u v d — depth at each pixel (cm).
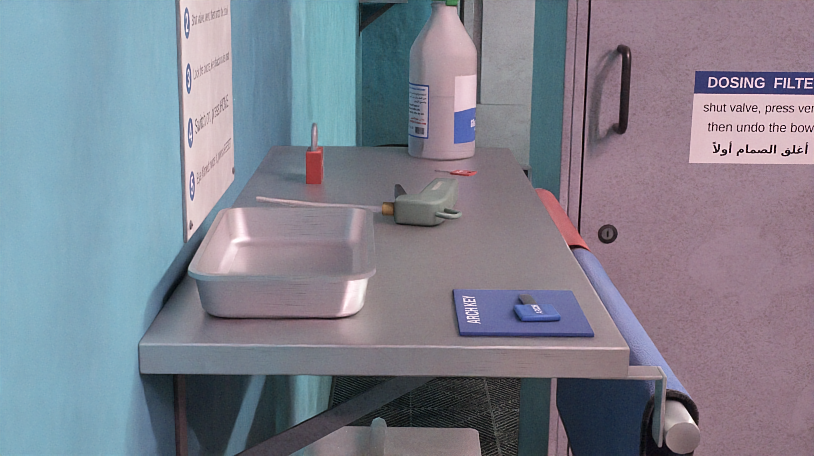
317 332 75.0
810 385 166.9
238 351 72.7
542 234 102.7
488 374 73.1
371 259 80.0
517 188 123.5
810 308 164.2
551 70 169.1
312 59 220.9
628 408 83.5
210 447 102.1
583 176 159.6
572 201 160.5
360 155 143.4
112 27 65.5
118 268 67.4
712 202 160.5
